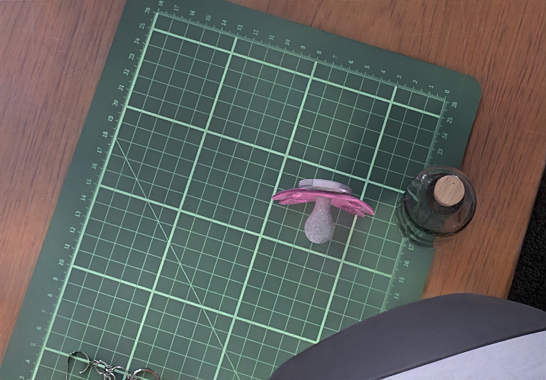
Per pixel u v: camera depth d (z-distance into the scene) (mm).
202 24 832
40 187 818
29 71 829
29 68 829
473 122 825
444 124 823
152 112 823
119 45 830
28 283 809
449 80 827
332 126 822
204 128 822
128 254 809
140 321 803
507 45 833
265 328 803
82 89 827
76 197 815
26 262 811
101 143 820
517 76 830
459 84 827
